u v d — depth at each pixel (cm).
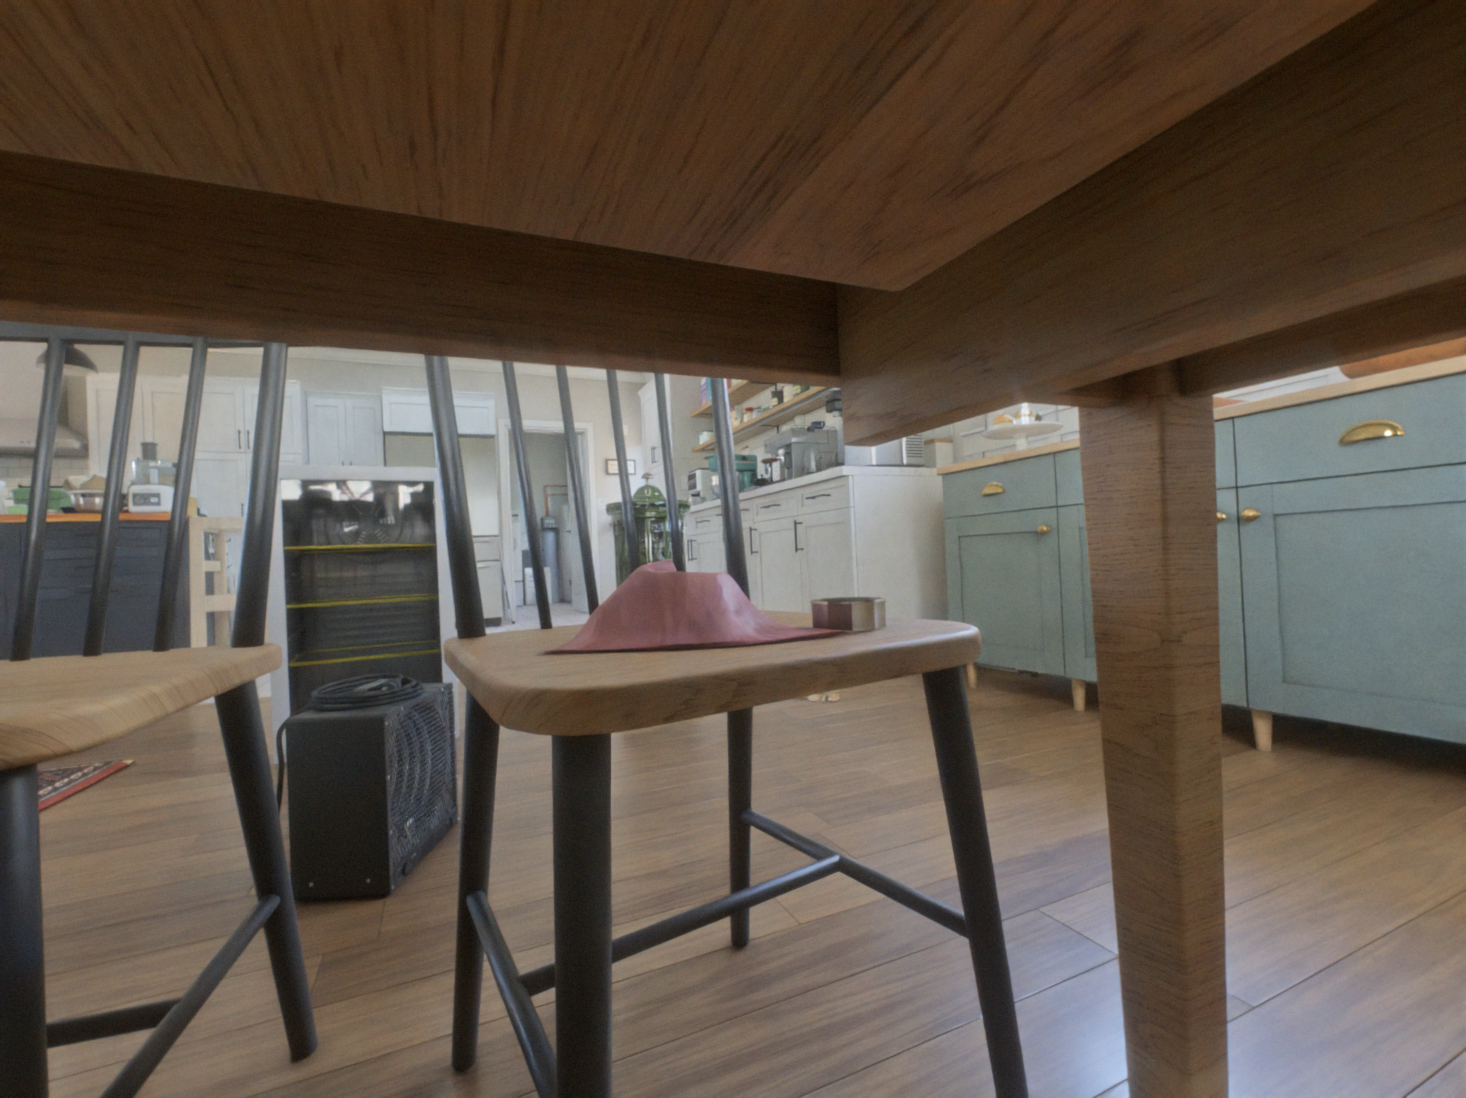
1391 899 91.5
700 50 12.0
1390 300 35.4
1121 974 49.8
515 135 14.2
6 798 34.7
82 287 23.4
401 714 111.7
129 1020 49.1
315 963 87.8
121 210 23.9
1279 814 121.1
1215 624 47.1
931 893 98.7
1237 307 18.3
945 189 17.1
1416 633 128.9
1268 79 17.4
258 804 65.3
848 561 281.5
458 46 11.7
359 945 91.7
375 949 90.5
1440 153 14.5
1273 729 174.3
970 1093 62.1
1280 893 94.4
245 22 11.0
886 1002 75.2
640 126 14.1
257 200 25.6
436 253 28.2
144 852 127.0
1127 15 11.7
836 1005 75.1
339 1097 65.0
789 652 44.9
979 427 288.2
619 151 14.9
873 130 14.5
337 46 11.6
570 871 36.2
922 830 121.1
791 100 13.5
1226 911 90.4
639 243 19.3
